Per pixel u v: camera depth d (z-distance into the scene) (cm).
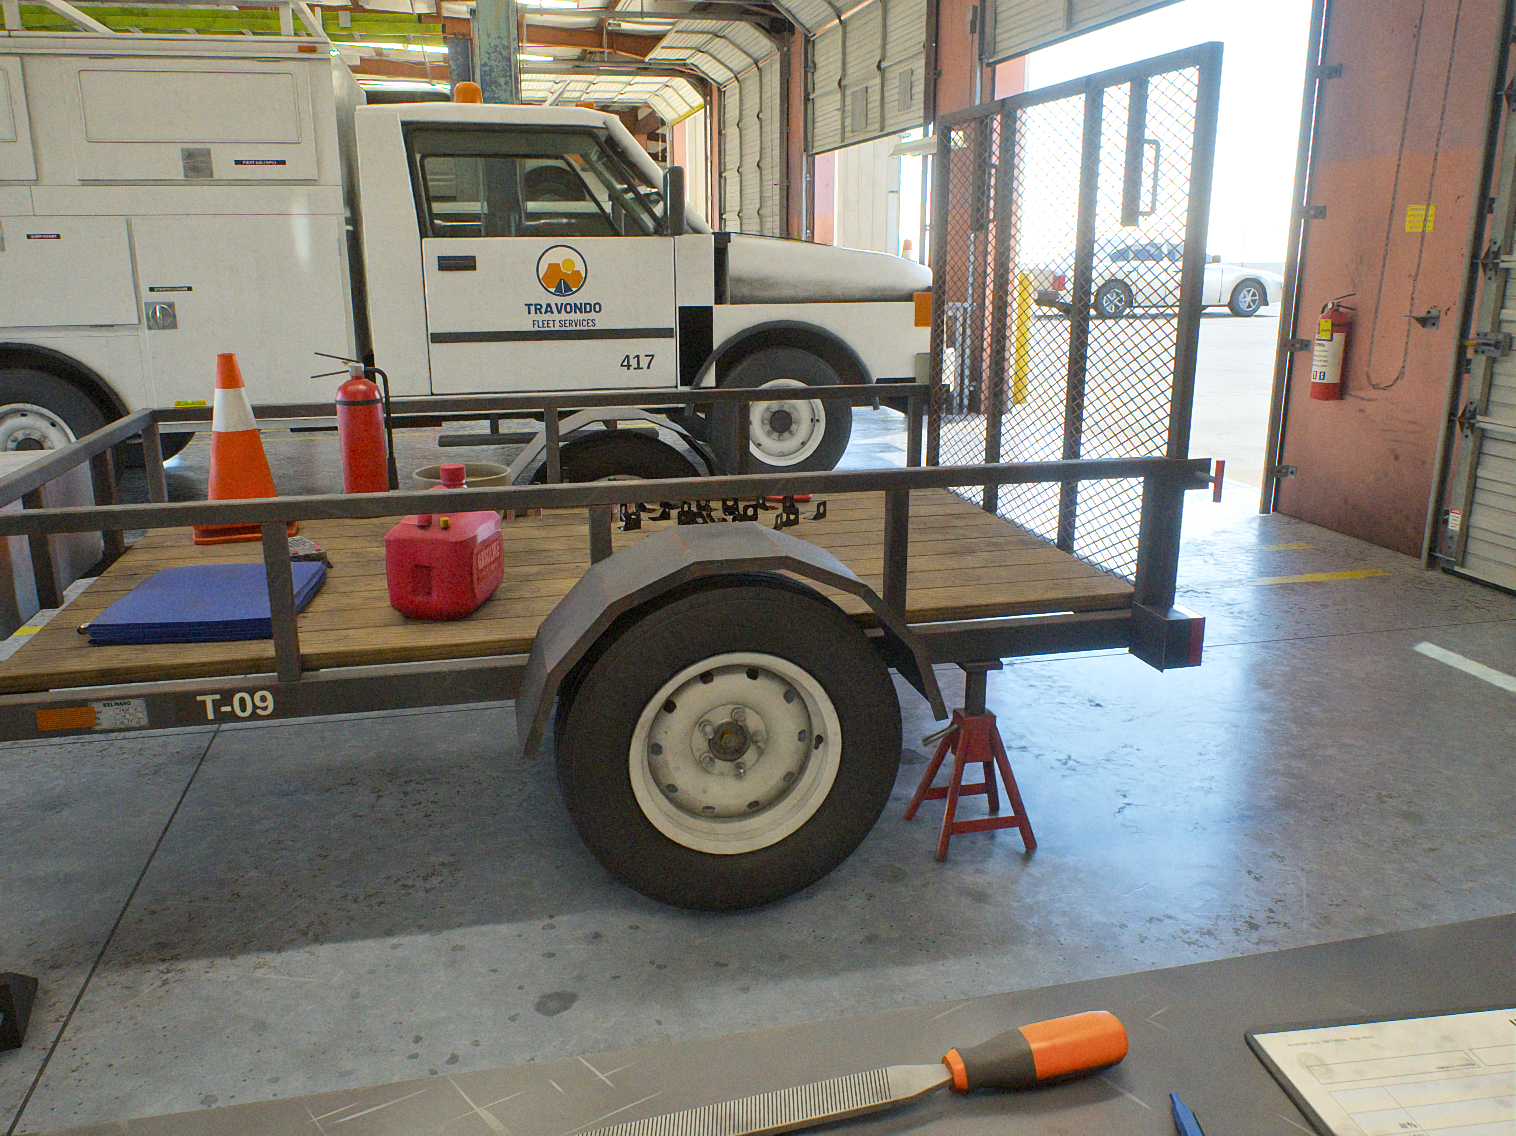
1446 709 341.6
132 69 517.2
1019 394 1006.6
